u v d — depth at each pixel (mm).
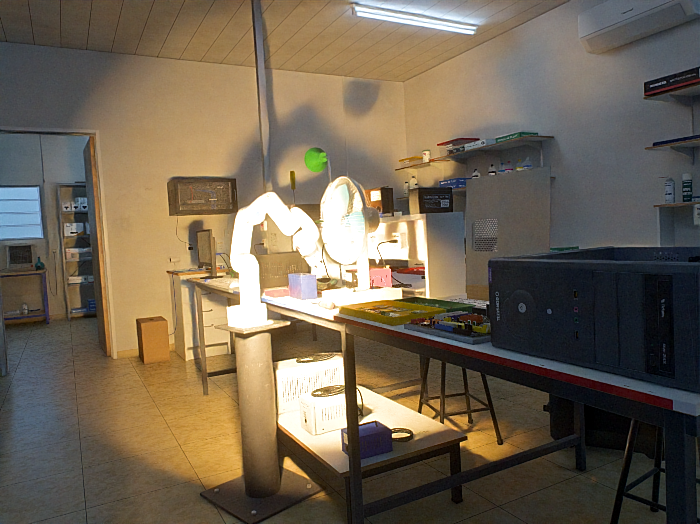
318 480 2270
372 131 6169
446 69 5647
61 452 2740
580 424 2211
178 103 5135
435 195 1928
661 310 761
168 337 4723
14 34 4316
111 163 4867
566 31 4311
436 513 1956
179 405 3418
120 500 2190
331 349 4819
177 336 4962
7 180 7641
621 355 821
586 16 3919
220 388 3756
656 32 3666
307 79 5768
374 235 2414
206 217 5286
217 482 2304
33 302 7827
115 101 4871
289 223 2184
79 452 2727
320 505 2060
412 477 2250
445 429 2078
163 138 5077
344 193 1897
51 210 7911
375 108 6181
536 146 4592
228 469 2428
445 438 1989
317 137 5839
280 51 5058
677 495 776
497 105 5040
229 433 2877
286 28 4505
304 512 2015
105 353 5202
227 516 2017
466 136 5451
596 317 855
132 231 4964
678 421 766
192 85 5194
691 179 3477
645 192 3831
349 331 1659
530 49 4646
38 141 7812
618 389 791
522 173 1649
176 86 5123
